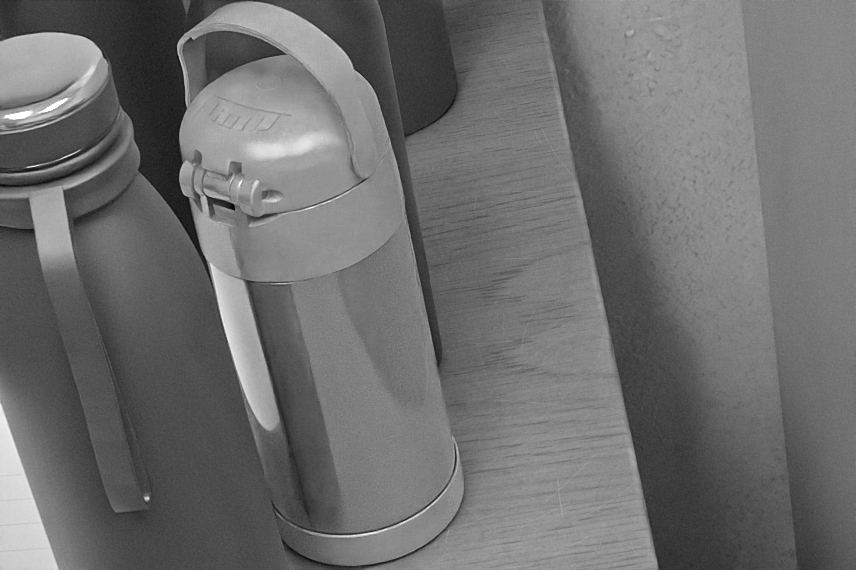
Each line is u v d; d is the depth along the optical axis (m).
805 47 1.091
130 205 0.694
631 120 1.399
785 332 1.405
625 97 1.389
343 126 0.758
